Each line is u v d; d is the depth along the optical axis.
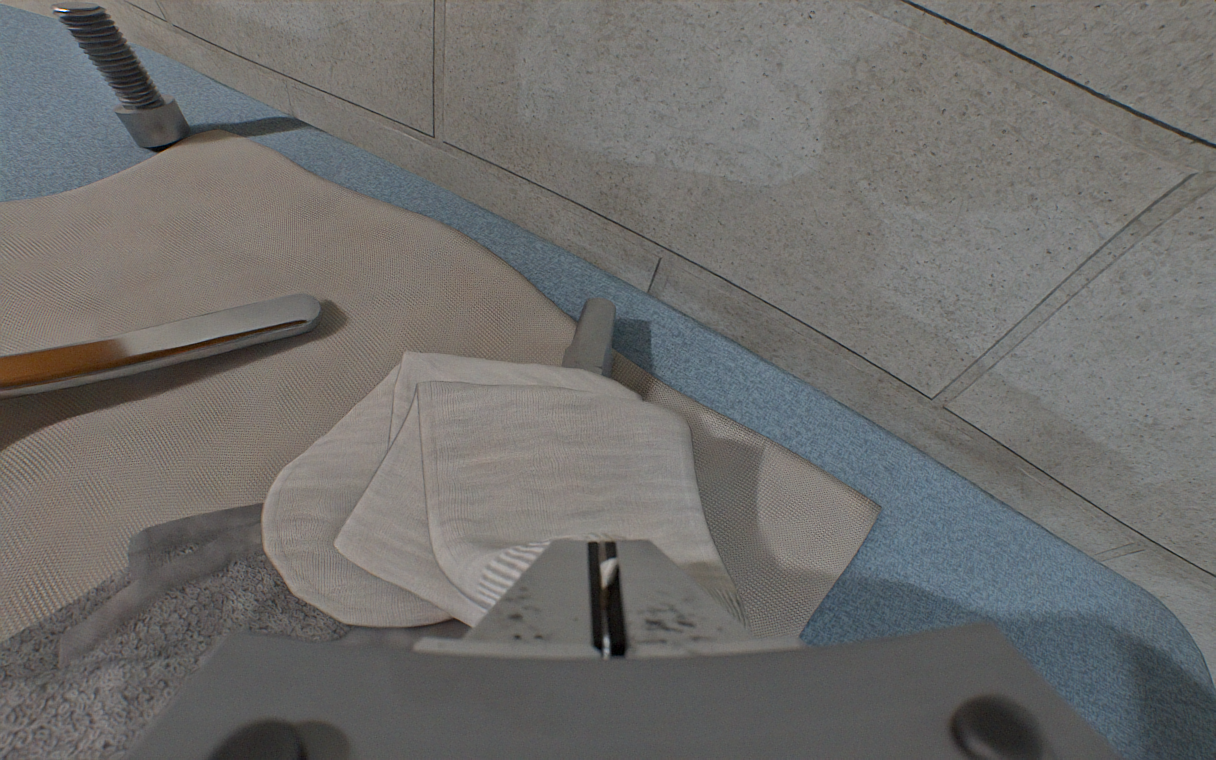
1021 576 0.197
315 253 0.223
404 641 0.132
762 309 0.355
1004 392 0.295
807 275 0.318
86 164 0.230
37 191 0.213
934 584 0.189
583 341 0.201
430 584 0.136
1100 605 0.195
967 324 0.281
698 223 0.332
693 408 0.214
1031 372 0.276
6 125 0.236
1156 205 0.187
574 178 0.355
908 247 0.270
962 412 0.323
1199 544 0.284
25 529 0.135
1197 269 0.194
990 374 0.293
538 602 0.076
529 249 0.248
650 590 0.081
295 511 0.145
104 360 0.156
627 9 0.250
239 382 0.180
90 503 0.143
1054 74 0.177
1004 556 0.201
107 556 0.136
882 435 0.226
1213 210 0.178
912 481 0.215
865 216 0.272
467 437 0.158
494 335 0.215
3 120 0.237
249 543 0.135
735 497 0.195
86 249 0.199
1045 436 0.298
